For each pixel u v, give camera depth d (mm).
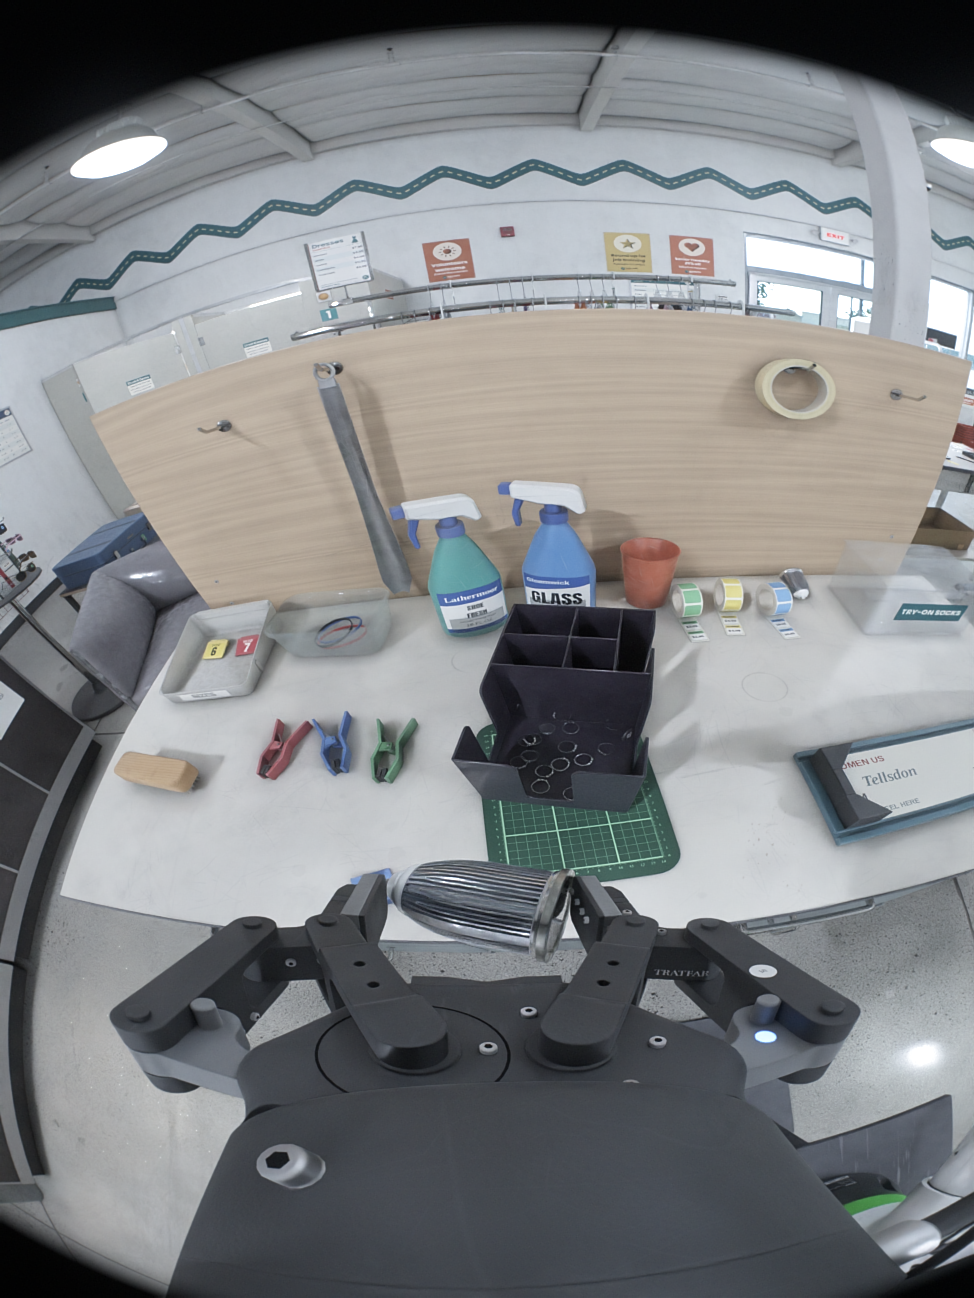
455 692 628
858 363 426
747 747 529
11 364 1735
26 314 1499
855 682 583
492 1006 78
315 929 105
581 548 601
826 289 2865
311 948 102
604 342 439
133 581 1476
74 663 1743
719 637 665
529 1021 73
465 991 84
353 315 2404
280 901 432
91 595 1289
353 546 700
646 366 467
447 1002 79
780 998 75
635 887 426
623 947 97
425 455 575
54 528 2906
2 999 727
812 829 446
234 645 745
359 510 644
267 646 710
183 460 529
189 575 714
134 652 1308
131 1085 690
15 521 2465
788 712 559
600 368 471
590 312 402
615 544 720
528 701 552
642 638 585
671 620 698
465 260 2841
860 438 531
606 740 548
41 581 2855
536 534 592
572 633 534
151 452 505
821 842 434
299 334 1044
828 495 626
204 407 464
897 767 468
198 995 66
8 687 1203
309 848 478
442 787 526
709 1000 98
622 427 546
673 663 635
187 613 1475
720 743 537
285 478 583
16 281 1458
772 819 461
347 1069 54
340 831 492
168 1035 53
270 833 493
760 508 655
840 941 993
